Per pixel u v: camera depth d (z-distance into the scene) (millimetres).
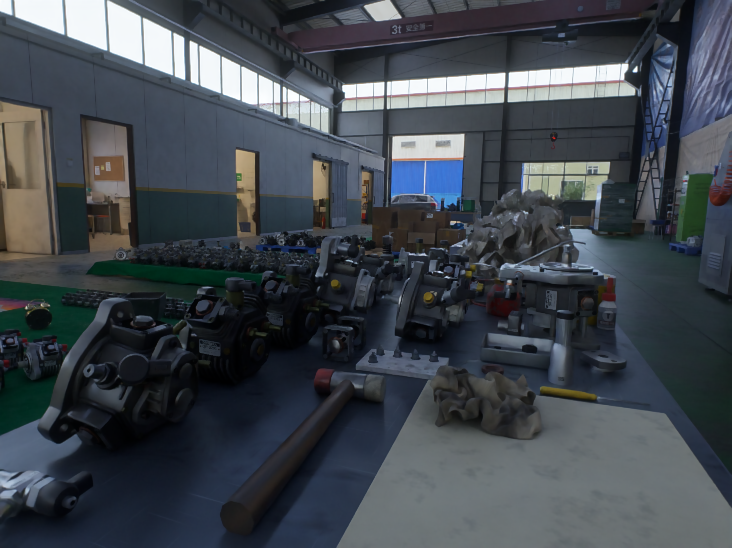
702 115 13409
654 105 18929
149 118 8119
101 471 446
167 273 4621
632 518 375
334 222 15774
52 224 6715
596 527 364
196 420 554
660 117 17734
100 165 11600
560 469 444
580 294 858
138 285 4453
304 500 408
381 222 7443
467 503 390
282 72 20209
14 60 5977
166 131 8512
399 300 900
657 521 372
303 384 672
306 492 420
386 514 374
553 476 432
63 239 6769
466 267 1133
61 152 6652
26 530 365
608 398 629
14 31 5927
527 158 22810
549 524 366
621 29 20613
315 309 813
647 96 20163
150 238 8322
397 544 341
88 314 2680
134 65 8143
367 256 1241
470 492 405
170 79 8889
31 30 6551
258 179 11518
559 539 350
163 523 376
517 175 23068
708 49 13133
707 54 13216
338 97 25580
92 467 453
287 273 837
